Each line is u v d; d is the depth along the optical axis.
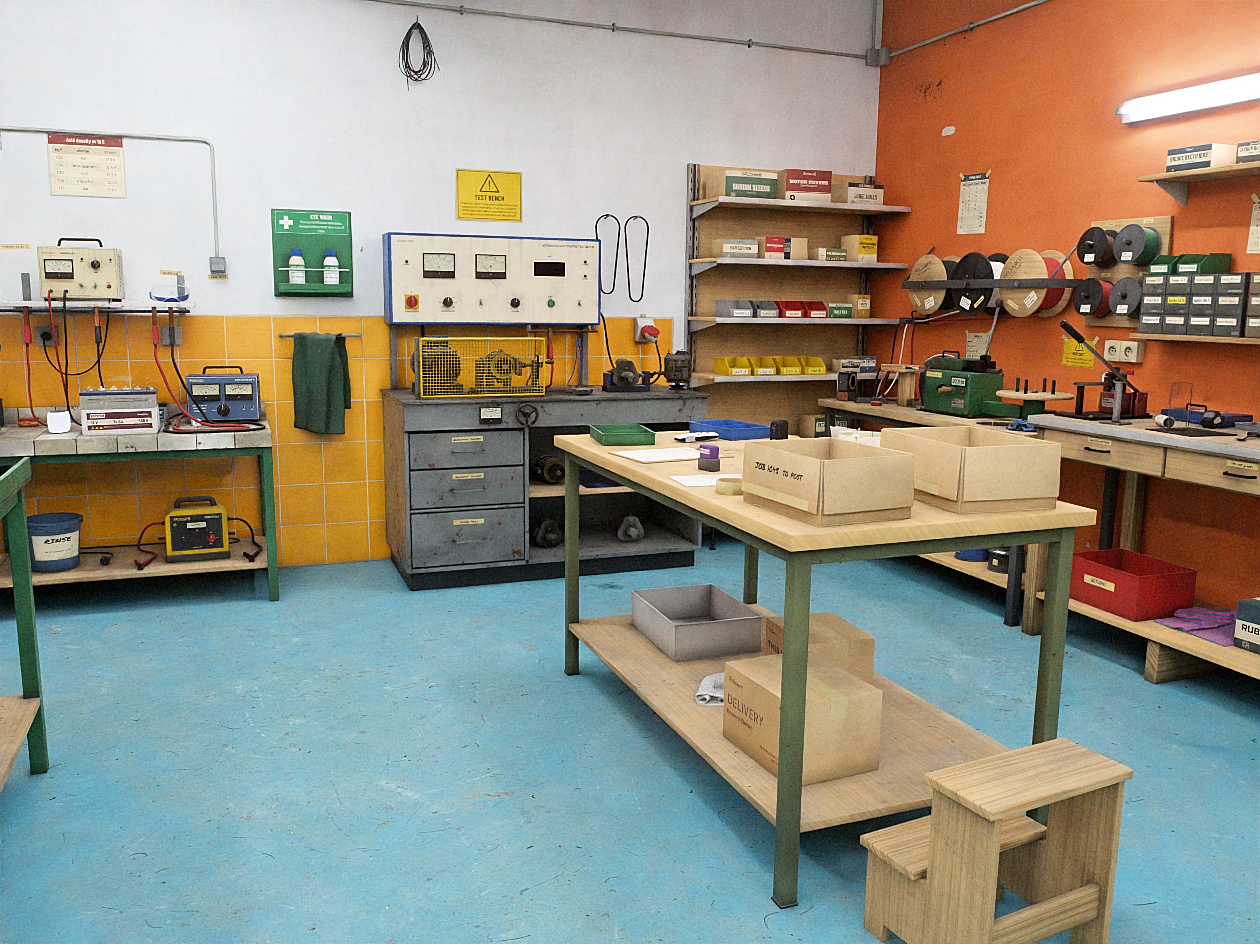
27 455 3.965
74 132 4.372
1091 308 4.278
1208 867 2.399
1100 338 4.404
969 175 5.123
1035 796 1.854
